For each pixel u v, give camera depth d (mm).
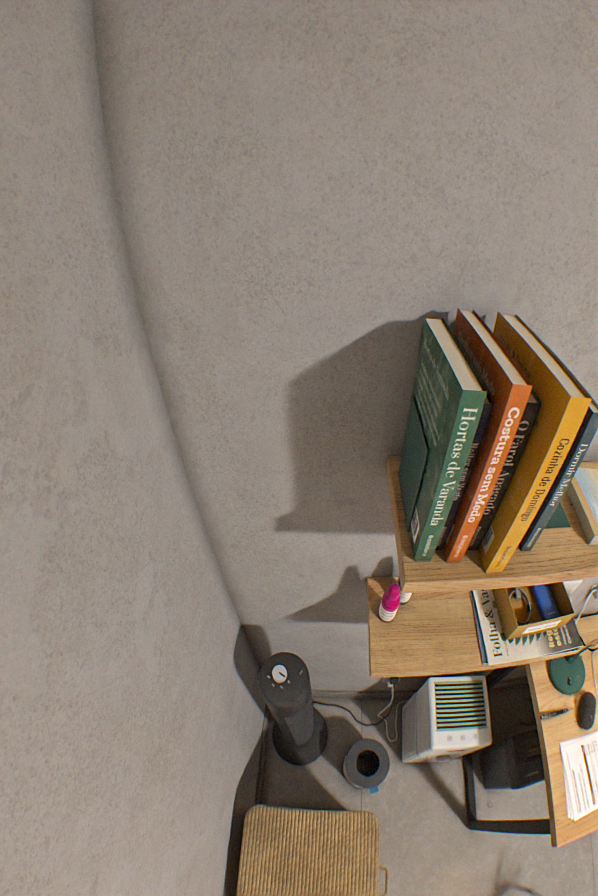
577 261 322
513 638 622
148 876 319
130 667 394
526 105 228
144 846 335
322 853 666
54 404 276
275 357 459
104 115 264
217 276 393
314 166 309
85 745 276
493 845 901
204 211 344
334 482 596
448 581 390
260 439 549
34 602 241
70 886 175
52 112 192
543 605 642
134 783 353
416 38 209
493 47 197
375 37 215
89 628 319
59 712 249
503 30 180
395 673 619
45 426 265
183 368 478
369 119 273
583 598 846
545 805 957
